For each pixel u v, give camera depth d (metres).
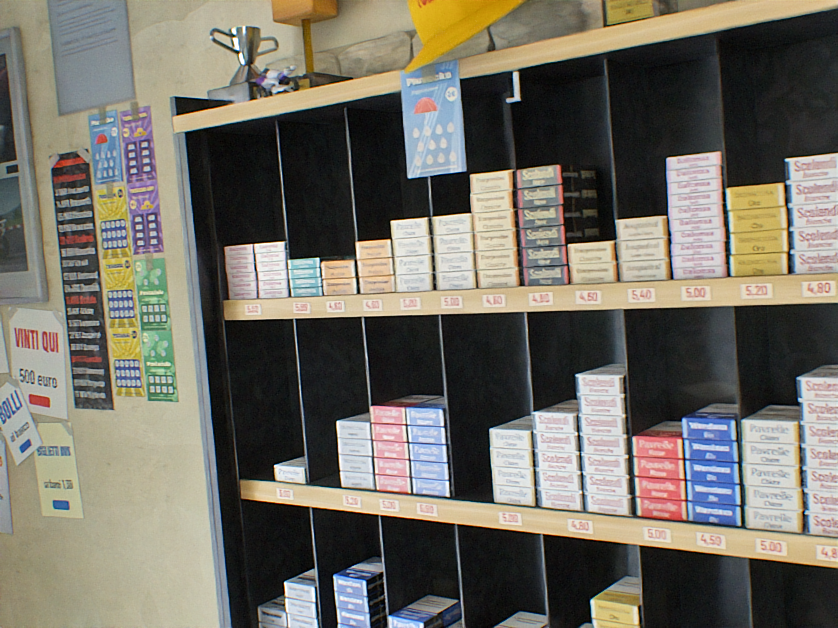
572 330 1.259
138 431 1.804
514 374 1.314
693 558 1.196
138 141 1.724
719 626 1.186
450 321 1.264
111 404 1.839
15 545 2.069
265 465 1.505
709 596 1.189
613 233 1.214
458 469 1.270
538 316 1.198
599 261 1.113
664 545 1.089
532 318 1.187
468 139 1.305
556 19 1.243
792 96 1.079
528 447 1.188
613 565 1.258
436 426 1.263
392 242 1.278
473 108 1.309
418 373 1.404
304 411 1.400
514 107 1.166
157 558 1.808
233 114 1.328
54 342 1.921
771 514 1.028
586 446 1.142
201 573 1.743
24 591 2.067
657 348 1.174
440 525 1.408
